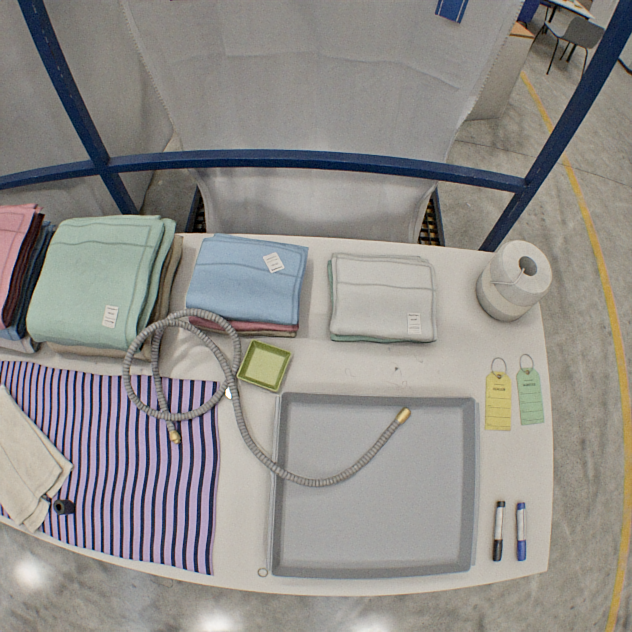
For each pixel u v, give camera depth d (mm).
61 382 791
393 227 1455
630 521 1454
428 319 817
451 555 685
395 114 1074
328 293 890
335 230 1404
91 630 1230
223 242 835
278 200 1332
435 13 676
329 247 932
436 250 939
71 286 711
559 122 791
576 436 1646
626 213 2201
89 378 798
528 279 750
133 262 741
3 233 676
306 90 1050
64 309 691
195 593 1370
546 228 2084
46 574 1315
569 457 1608
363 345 849
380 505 726
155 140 1929
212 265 807
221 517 712
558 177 2258
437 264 925
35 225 741
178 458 749
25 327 757
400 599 1385
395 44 849
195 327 777
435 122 1030
